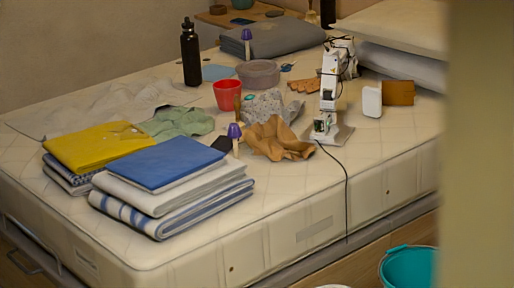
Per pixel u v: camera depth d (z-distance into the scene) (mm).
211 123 3068
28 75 4393
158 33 4816
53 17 4385
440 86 3132
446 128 551
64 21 4431
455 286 591
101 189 2551
